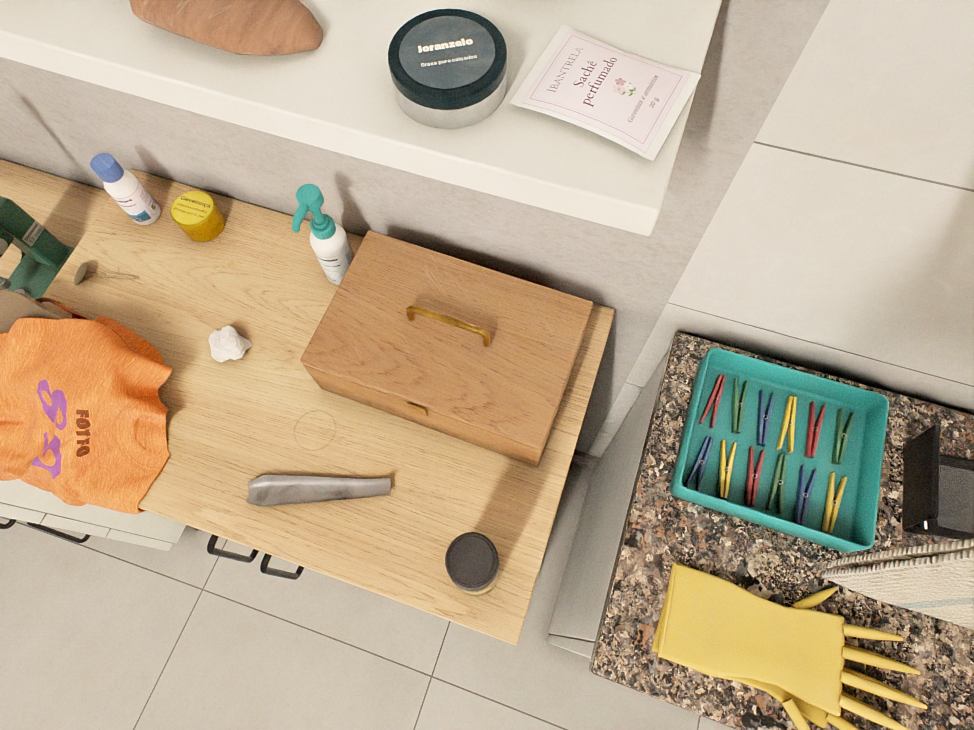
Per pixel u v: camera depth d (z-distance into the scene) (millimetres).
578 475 1661
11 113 978
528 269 881
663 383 841
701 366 816
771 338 837
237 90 385
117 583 1584
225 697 1484
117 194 892
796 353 850
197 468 819
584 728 1446
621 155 362
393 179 794
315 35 389
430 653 1509
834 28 455
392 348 769
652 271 788
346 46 397
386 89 383
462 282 802
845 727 681
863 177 560
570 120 365
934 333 721
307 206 751
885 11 435
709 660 695
